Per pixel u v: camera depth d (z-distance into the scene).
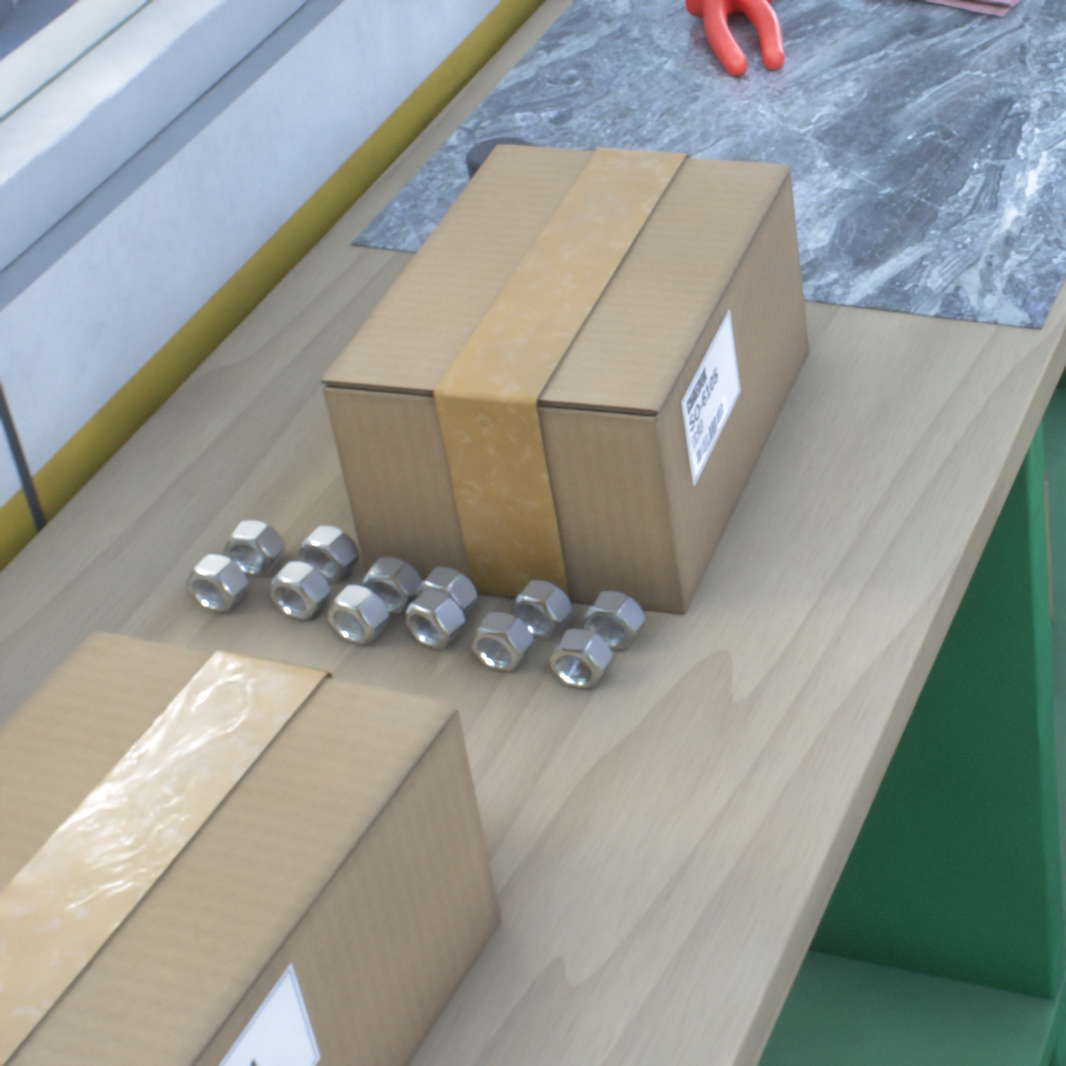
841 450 1.260
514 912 1.013
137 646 0.983
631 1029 0.960
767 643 1.140
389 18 1.534
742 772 1.071
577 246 1.211
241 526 1.198
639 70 1.617
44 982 0.842
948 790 1.469
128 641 0.986
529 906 1.016
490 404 1.111
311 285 1.422
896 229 1.434
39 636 1.178
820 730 1.090
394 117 1.554
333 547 1.183
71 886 0.877
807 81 1.592
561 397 1.107
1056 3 1.663
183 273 1.354
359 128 1.514
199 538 1.232
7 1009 0.834
